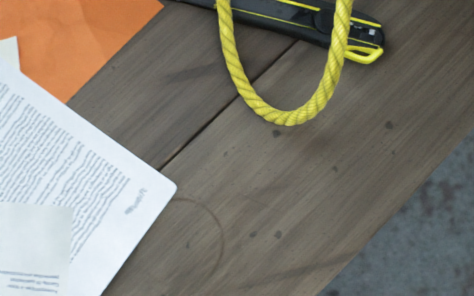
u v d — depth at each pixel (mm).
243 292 404
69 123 425
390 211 415
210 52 436
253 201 416
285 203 416
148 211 411
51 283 403
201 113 427
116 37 437
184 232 412
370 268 1152
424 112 428
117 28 439
